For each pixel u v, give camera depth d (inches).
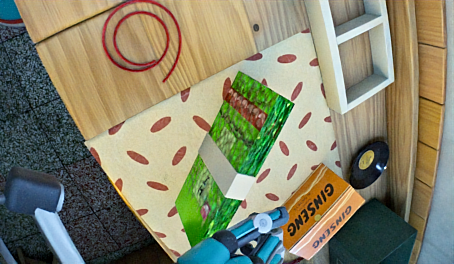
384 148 19.18
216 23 12.30
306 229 15.01
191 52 12.28
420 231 20.53
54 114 42.59
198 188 12.57
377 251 17.09
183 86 12.61
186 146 13.54
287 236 15.50
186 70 12.44
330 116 16.53
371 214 20.11
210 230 10.90
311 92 15.40
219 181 11.27
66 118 43.59
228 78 13.30
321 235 15.43
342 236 19.19
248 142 10.62
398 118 17.59
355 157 18.73
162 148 13.10
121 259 55.30
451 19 12.37
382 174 20.92
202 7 11.86
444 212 17.69
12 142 40.75
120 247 54.99
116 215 52.38
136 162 12.81
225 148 11.84
